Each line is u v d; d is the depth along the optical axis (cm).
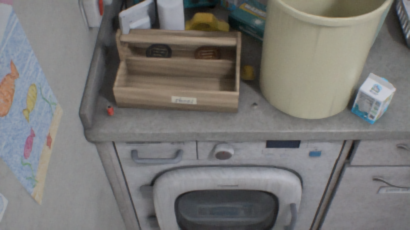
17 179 71.4
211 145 117.0
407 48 123.2
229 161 123.6
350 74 98.5
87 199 110.6
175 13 119.6
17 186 71.4
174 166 125.9
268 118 108.6
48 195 84.7
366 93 102.1
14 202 70.3
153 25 132.3
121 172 128.7
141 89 106.2
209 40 106.3
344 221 147.7
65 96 94.8
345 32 87.2
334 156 120.5
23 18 74.1
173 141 115.8
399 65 119.1
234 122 108.0
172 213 139.0
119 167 126.6
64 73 94.3
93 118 109.3
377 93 101.0
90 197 113.3
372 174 124.7
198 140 109.2
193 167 125.4
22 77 73.1
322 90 100.1
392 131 105.6
